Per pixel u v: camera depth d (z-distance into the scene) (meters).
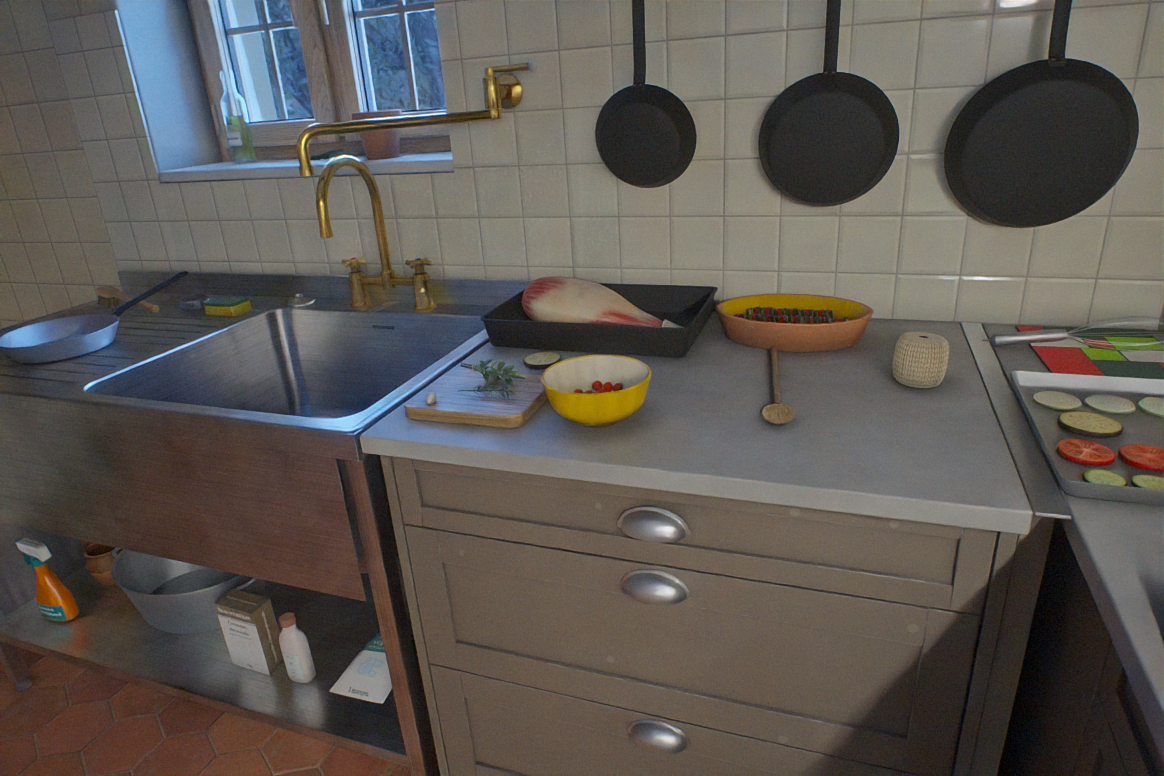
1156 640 0.592
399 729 1.438
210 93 2.042
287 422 1.131
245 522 1.254
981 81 1.221
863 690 0.993
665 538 0.972
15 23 1.905
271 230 1.856
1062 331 1.195
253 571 1.298
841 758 1.042
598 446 0.989
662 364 1.265
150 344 1.608
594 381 1.117
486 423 1.068
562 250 1.601
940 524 0.859
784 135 1.263
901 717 0.988
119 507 1.369
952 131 1.206
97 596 1.904
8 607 2.130
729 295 1.510
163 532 1.349
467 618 1.208
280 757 1.634
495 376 1.169
